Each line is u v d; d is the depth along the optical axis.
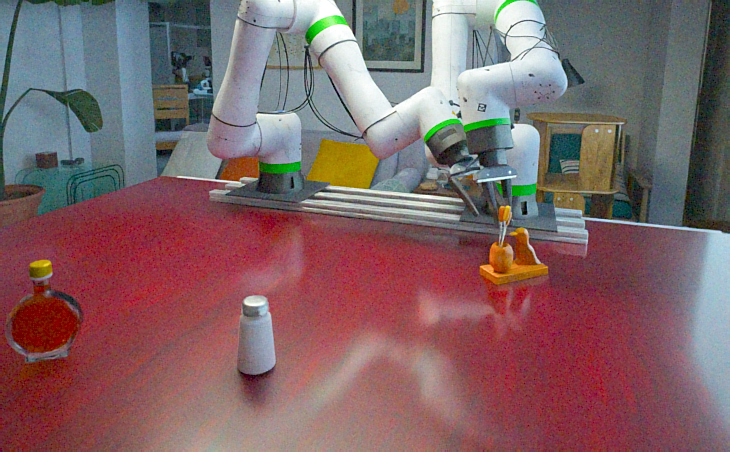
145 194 1.703
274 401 0.706
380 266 1.159
